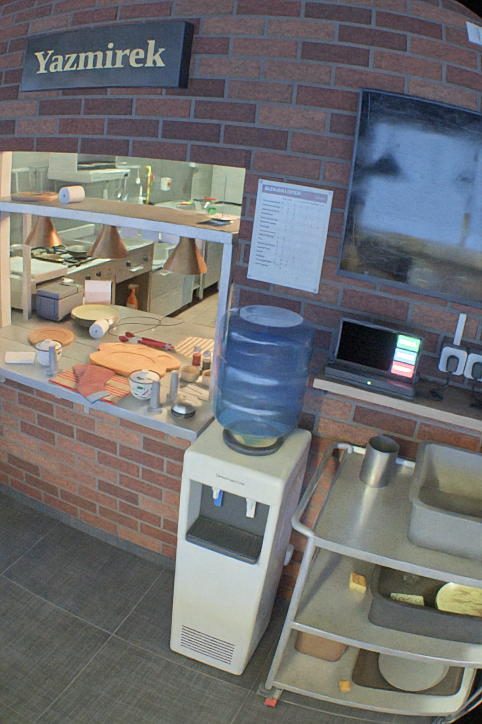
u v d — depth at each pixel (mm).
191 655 1913
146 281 4955
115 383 2051
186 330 2649
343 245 1559
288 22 1445
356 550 1325
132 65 1627
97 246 2068
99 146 1851
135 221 1865
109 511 2440
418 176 1402
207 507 1755
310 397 1847
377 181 1455
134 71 1633
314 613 1557
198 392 2051
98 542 2517
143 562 2430
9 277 2428
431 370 1644
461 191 1365
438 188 1390
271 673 1621
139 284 4995
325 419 1849
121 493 2366
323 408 1840
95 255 2063
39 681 1706
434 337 1608
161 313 5295
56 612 2069
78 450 2386
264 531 1695
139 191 5738
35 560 2337
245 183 1691
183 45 1544
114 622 2070
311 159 1582
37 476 2576
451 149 1336
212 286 6758
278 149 1611
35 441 2491
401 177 1423
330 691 1609
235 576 1666
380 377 1553
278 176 1643
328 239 1644
